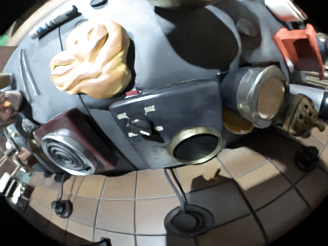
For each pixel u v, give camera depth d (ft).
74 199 0.518
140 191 0.623
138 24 0.379
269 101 0.384
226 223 0.241
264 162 0.534
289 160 0.405
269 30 0.364
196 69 0.530
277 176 0.368
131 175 0.803
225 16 0.354
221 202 0.395
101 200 0.543
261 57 0.498
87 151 0.495
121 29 0.314
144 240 0.200
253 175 0.481
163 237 0.225
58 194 0.534
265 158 0.556
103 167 0.579
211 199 0.440
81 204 0.469
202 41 0.453
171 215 0.369
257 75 0.250
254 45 0.455
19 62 0.263
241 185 0.455
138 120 0.345
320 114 0.235
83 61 0.331
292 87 0.488
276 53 0.471
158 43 0.448
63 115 0.400
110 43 0.316
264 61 0.419
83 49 0.289
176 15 0.363
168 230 0.263
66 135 0.448
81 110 0.565
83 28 0.240
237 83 0.329
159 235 0.244
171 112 0.397
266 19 0.300
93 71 0.350
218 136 0.425
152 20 0.373
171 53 0.480
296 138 0.523
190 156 0.493
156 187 0.641
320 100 0.222
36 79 0.403
